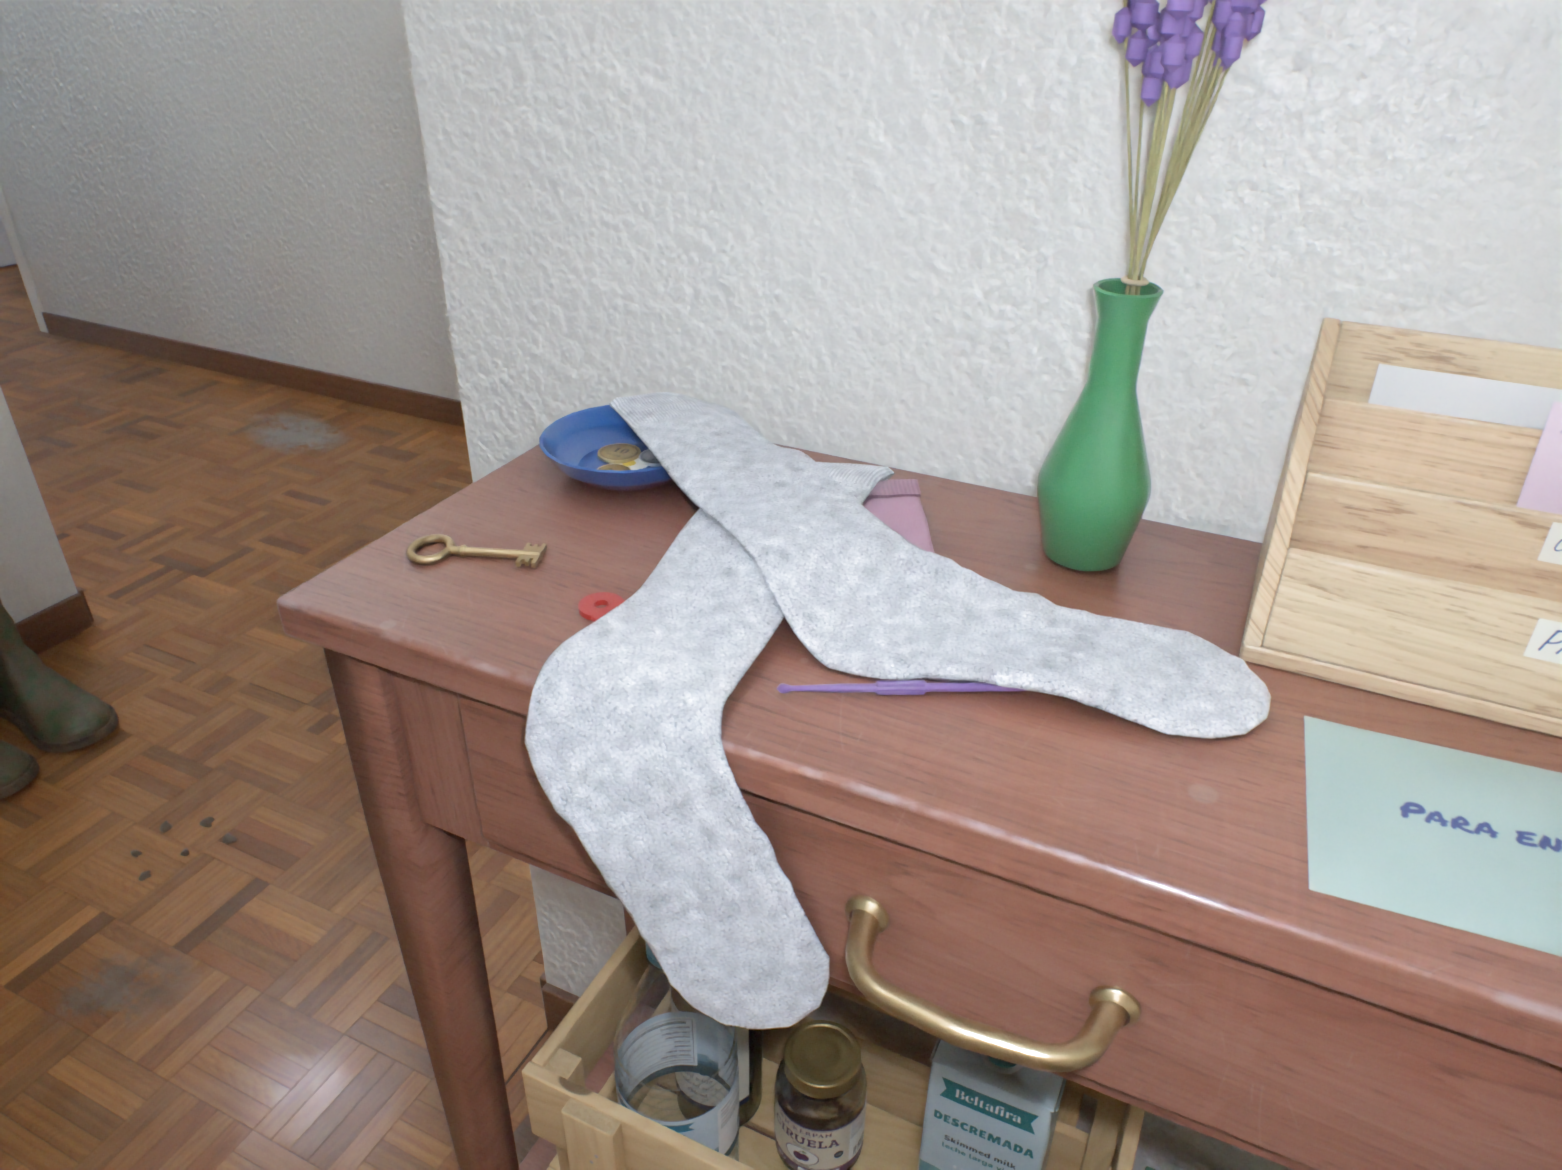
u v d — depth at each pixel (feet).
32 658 5.590
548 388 2.729
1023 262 2.072
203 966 4.370
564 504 2.146
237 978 4.322
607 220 2.430
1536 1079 1.239
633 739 1.546
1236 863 1.330
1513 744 1.535
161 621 6.542
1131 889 1.318
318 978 4.327
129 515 7.717
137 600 6.743
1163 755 1.505
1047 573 1.934
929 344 2.231
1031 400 2.191
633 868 1.613
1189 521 2.163
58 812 5.120
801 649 1.719
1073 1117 2.832
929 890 1.525
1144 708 1.546
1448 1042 1.268
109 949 4.437
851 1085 2.775
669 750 1.526
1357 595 1.578
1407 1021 1.279
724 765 1.517
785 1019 1.739
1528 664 1.518
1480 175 1.702
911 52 1.986
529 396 2.768
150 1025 4.132
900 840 1.451
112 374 10.148
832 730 1.544
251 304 9.655
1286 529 1.609
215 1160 3.682
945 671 1.625
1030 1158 2.550
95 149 9.615
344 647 1.806
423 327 8.886
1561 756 1.513
